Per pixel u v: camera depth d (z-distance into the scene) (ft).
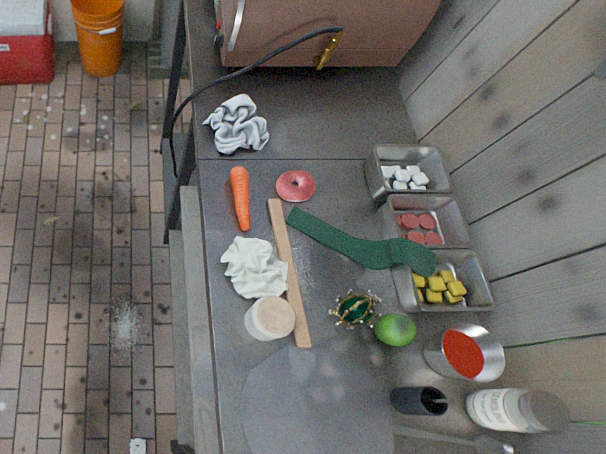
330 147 2.847
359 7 2.585
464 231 2.399
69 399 4.885
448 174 2.540
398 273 2.397
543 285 2.116
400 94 3.032
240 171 2.609
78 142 6.373
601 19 1.863
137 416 4.807
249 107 2.830
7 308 5.330
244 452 2.098
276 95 3.035
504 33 2.338
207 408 3.294
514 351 2.272
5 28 5.781
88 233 5.752
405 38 2.754
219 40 2.962
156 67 6.652
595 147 1.882
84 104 6.673
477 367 2.164
